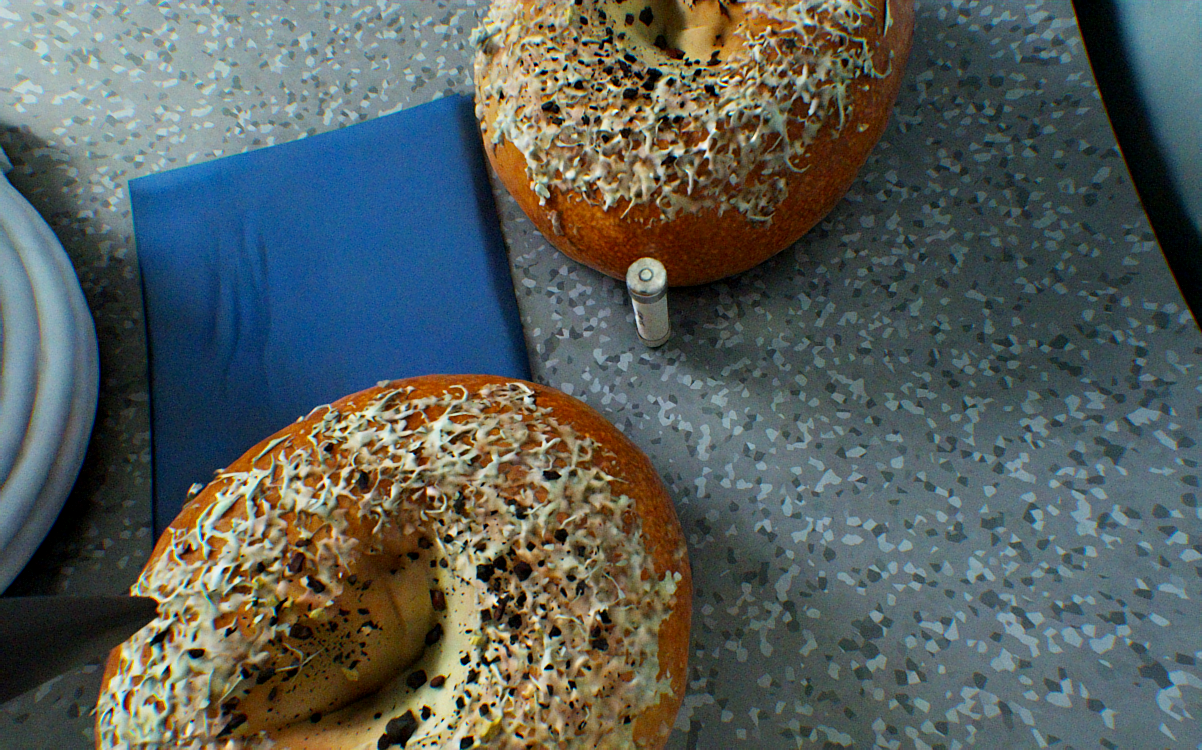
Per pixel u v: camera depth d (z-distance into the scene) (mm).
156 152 207
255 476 135
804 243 180
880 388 168
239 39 215
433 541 131
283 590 127
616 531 129
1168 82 185
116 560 176
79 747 166
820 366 171
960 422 164
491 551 126
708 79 151
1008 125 182
